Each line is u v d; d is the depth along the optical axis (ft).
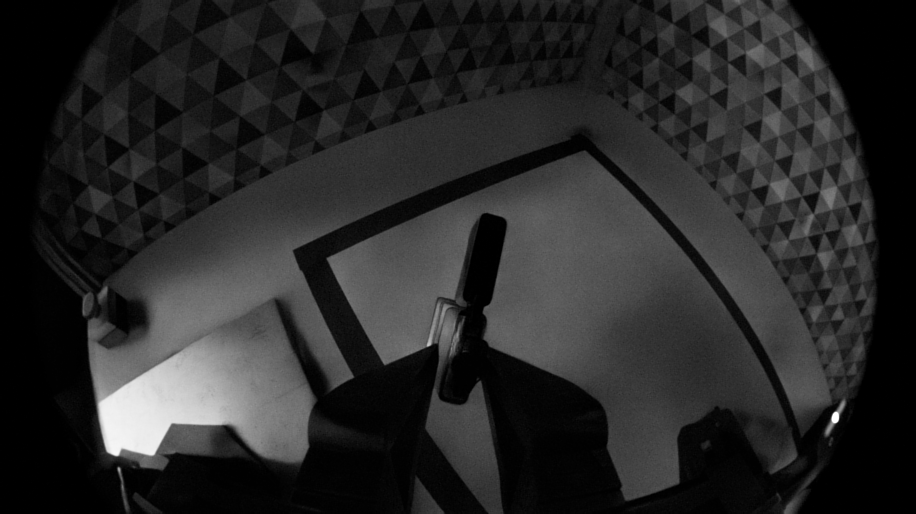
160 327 1.030
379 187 1.522
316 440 0.206
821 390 1.022
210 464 0.695
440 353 0.495
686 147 1.931
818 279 1.159
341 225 1.391
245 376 0.962
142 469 0.388
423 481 0.901
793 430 0.913
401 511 0.243
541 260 1.384
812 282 1.222
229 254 1.262
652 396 1.092
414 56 1.482
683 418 1.037
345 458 0.200
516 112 1.971
